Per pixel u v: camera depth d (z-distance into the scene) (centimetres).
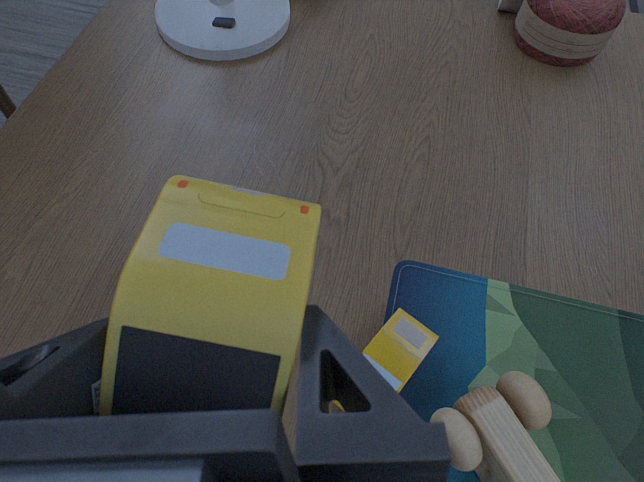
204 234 12.1
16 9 179.6
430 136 49.6
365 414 10.1
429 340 34.9
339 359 11.3
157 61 54.1
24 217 42.6
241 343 11.0
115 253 41.0
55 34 172.8
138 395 11.3
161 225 12.0
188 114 50.0
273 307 11.2
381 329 34.8
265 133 49.0
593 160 48.7
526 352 37.6
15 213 42.8
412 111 51.4
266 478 7.9
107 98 50.8
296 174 46.3
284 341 11.1
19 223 42.3
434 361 37.0
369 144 48.7
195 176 45.7
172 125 49.1
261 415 7.6
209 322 11.0
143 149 47.2
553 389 36.2
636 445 34.3
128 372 11.1
